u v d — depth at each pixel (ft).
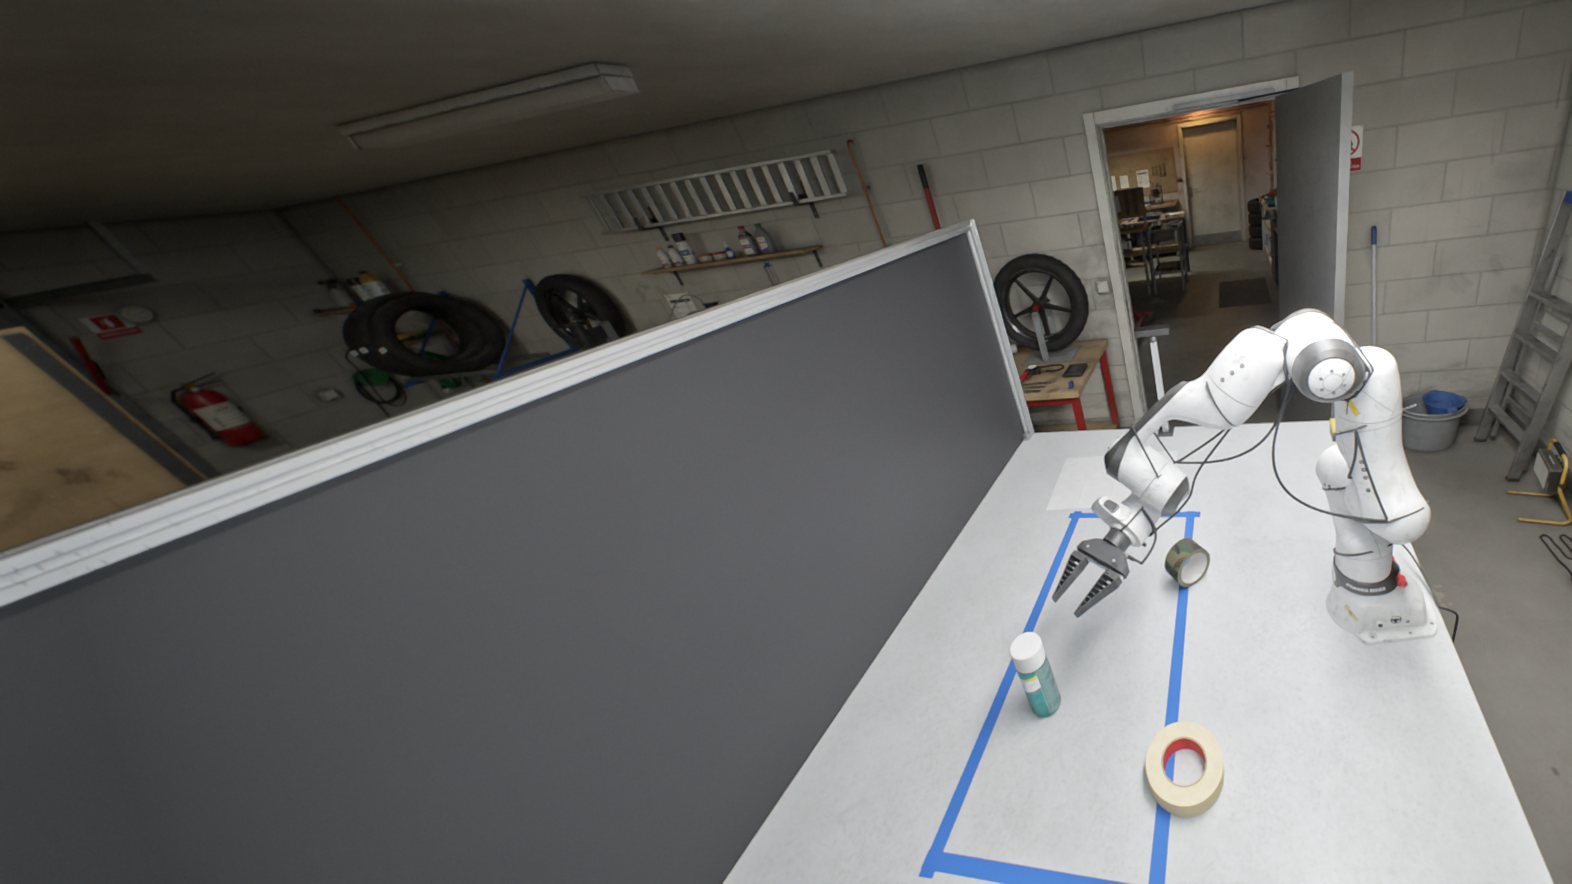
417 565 1.841
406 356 11.442
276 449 12.305
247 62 4.108
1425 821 2.600
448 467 1.923
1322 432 5.903
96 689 1.325
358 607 1.716
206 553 1.472
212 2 3.181
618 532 2.425
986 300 5.970
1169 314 20.378
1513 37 7.661
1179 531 4.772
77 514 7.292
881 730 3.455
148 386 10.906
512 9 3.935
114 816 1.338
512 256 12.148
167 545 1.420
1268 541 4.493
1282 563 4.248
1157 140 29.063
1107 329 10.858
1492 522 8.232
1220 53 8.273
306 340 12.789
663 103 7.932
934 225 10.049
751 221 10.843
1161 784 2.816
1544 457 7.976
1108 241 9.928
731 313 2.935
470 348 12.747
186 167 7.105
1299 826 2.657
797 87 8.347
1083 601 3.076
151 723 1.388
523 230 11.759
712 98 8.139
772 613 3.169
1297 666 3.432
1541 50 7.687
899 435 4.394
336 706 1.666
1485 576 7.344
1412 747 2.905
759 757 3.042
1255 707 3.231
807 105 9.564
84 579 1.318
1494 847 2.473
